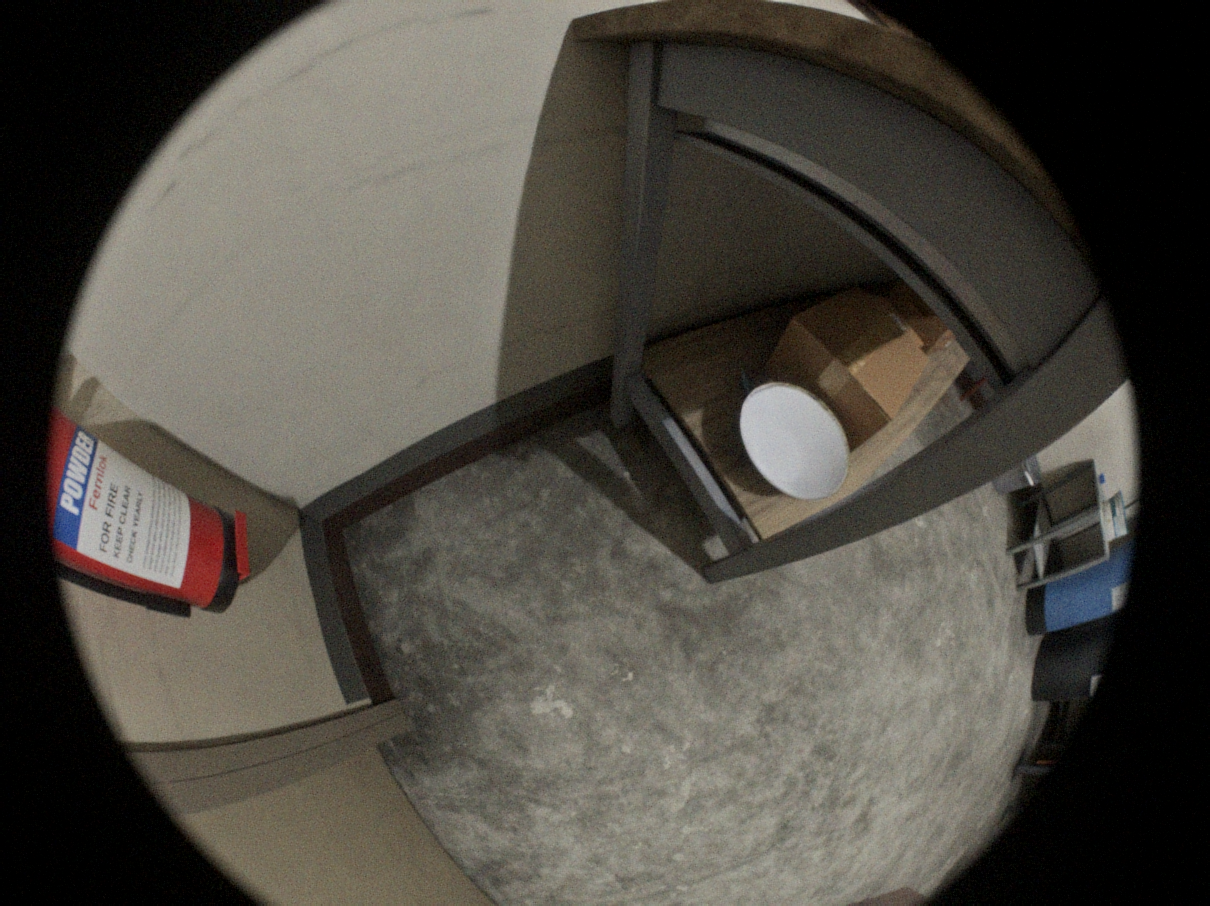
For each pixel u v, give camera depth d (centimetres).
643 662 67.9
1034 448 7.5
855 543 76.8
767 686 63.9
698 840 46.7
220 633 25.2
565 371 74.0
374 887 17.5
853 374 47.8
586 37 13.4
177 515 16.9
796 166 17.9
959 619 62.8
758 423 59.9
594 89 22.4
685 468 64.2
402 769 54.1
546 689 65.5
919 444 89.6
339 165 18.3
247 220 15.4
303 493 58.6
